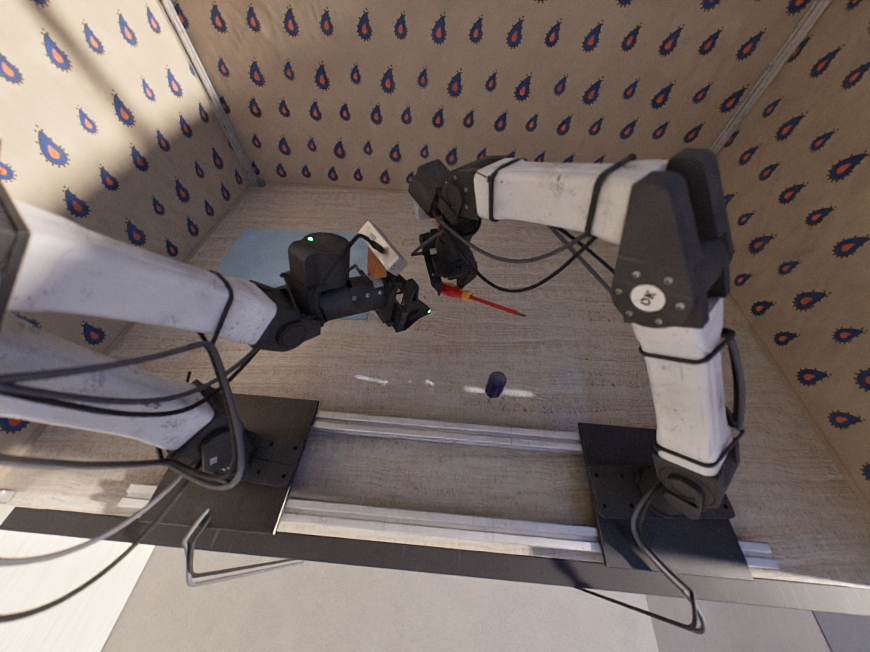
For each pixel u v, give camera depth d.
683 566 0.396
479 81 0.725
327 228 0.861
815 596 0.411
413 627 0.979
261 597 1.013
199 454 0.360
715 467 0.313
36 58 0.470
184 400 0.320
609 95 0.728
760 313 0.655
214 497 0.430
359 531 0.440
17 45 0.449
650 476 0.421
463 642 0.961
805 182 0.589
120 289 0.221
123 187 0.606
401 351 0.623
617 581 0.416
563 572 0.420
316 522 0.420
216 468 0.407
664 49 0.654
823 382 0.537
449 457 0.503
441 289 0.614
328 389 0.570
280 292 0.385
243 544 0.430
